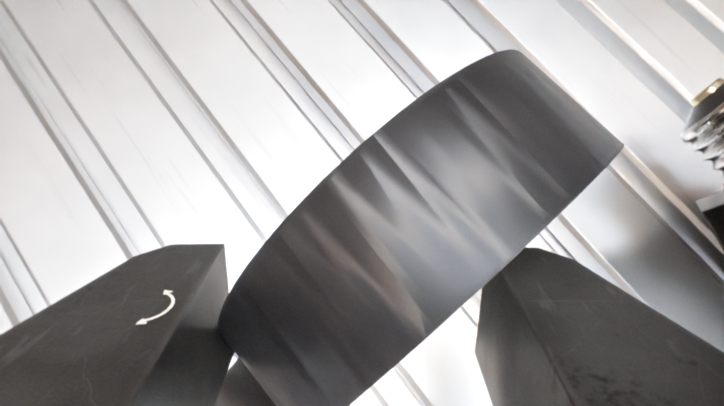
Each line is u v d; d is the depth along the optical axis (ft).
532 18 0.588
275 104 0.534
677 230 0.541
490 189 0.215
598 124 0.271
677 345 0.221
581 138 0.243
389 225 0.214
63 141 0.531
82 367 0.200
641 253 0.498
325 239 0.220
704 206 0.387
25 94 0.526
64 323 0.228
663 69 0.574
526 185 0.217
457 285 0.205
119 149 0.508
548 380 0.210
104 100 0.526
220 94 0.535
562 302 0.251
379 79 0.551
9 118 0.514
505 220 0.210
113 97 0.528
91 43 0.548
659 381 0.198
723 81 0.437
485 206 0.212
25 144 0.505
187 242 0.480
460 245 0.208
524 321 0.240
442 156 0.219
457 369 0.453
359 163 0.220
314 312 0.225
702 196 0.522
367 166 0.219
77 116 0.521
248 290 0.244
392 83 0.550
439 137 0.222
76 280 0.463
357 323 0.217
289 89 0.586
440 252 0.209
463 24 0.581
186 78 0.539
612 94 0.559
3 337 0.218
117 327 0.225
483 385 0.449
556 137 0.235
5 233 0.514
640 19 0.596
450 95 0.231
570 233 0.508
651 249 0.500
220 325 0.282
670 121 0.551
